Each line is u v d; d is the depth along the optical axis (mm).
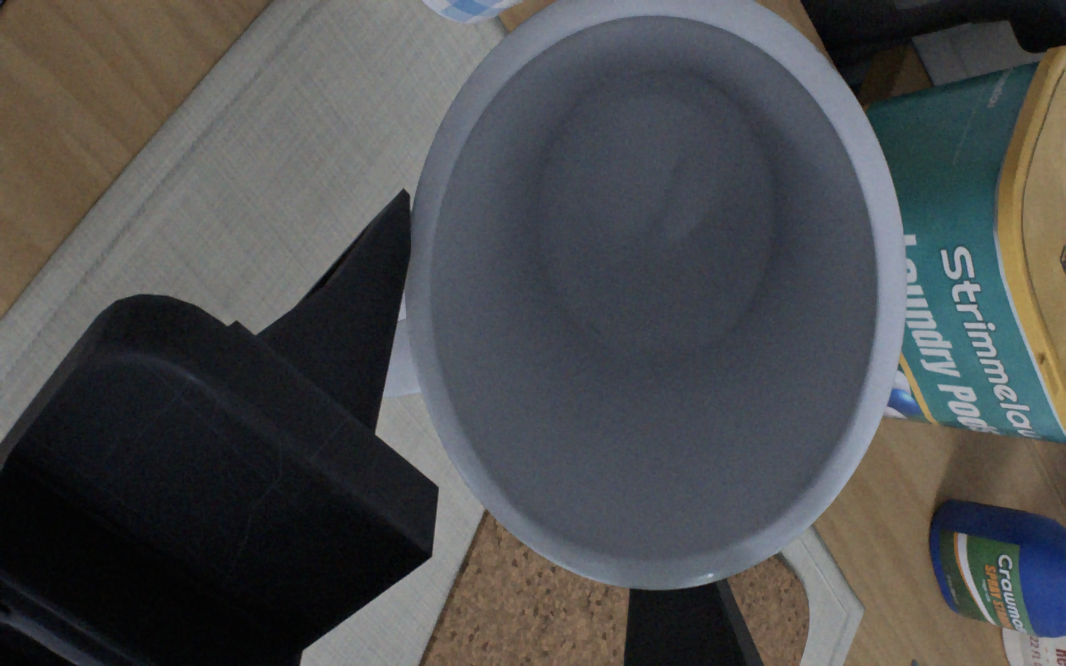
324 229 371
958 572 635
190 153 339
